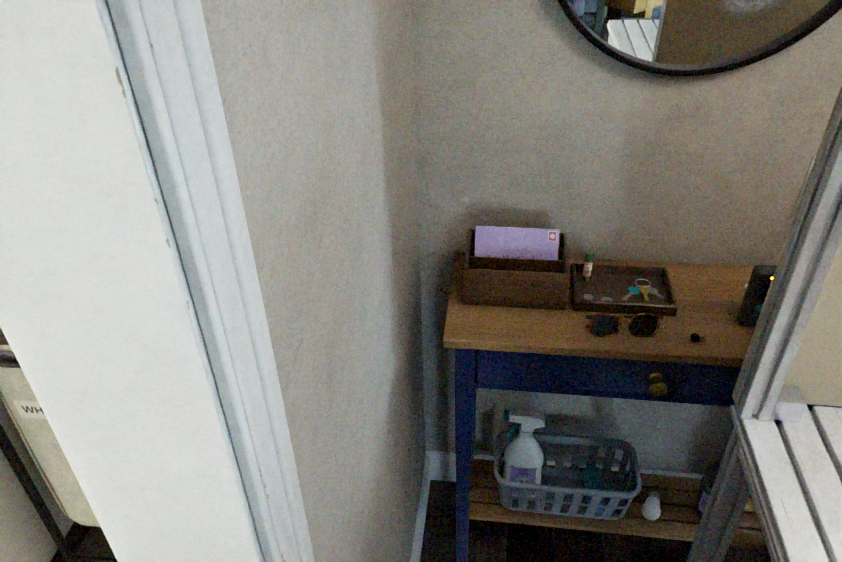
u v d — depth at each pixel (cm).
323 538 76.6
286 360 59.3
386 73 100.8
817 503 88.4
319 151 66.4
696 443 179.7
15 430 157.2
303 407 65.5
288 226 57.9
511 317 133.2
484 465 181.7
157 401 45.1
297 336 62.2
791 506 88.1
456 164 140.8
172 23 34.2
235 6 44.6
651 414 175.6
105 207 36.3
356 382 90.4
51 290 40.4
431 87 131.9
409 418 152.2
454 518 189.9
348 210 80.3
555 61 126.1
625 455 170.9
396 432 132.0
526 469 165.7
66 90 32.6
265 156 51.4
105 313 41.0
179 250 38.2
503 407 181.0
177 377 43.5
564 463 190.3
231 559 55.6
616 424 179.4
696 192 137.9
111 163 34.7
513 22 123.0
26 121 33.9
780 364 92.9
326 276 71.6
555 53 125.2
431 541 184.5
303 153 61.1
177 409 45.4
